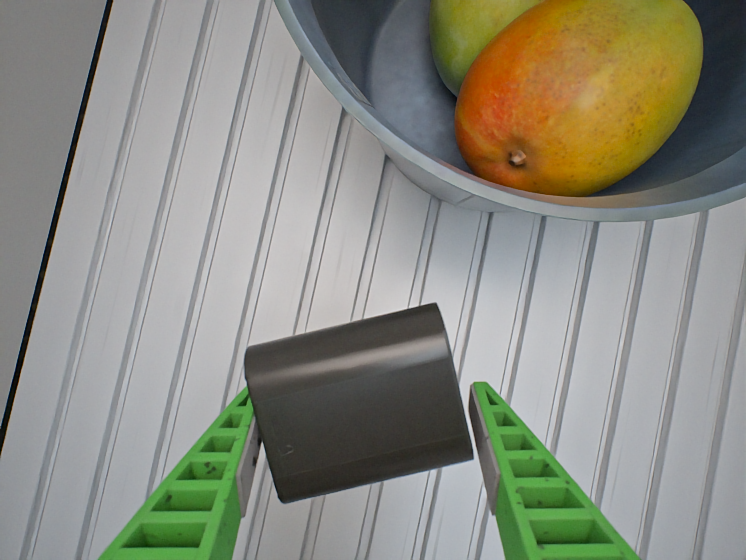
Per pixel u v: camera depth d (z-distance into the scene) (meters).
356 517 0.474
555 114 0.305
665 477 0.478
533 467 0.149
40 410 0.478
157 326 0.483
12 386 1.202
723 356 0.484
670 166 0.343
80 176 0.490
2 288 0.441
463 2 0.388
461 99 0.353
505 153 0.342
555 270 0.487
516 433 0.157
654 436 0.480
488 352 0.483
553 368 0.482
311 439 0.157
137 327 0.495
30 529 0.477
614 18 0.300
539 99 0.307
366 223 0.489
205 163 0.491
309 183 0.491
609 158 0.316
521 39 0.316
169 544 0.130
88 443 0.477
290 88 0.496
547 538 0.131
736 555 0.474
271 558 0.472
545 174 0.331
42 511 0.474
